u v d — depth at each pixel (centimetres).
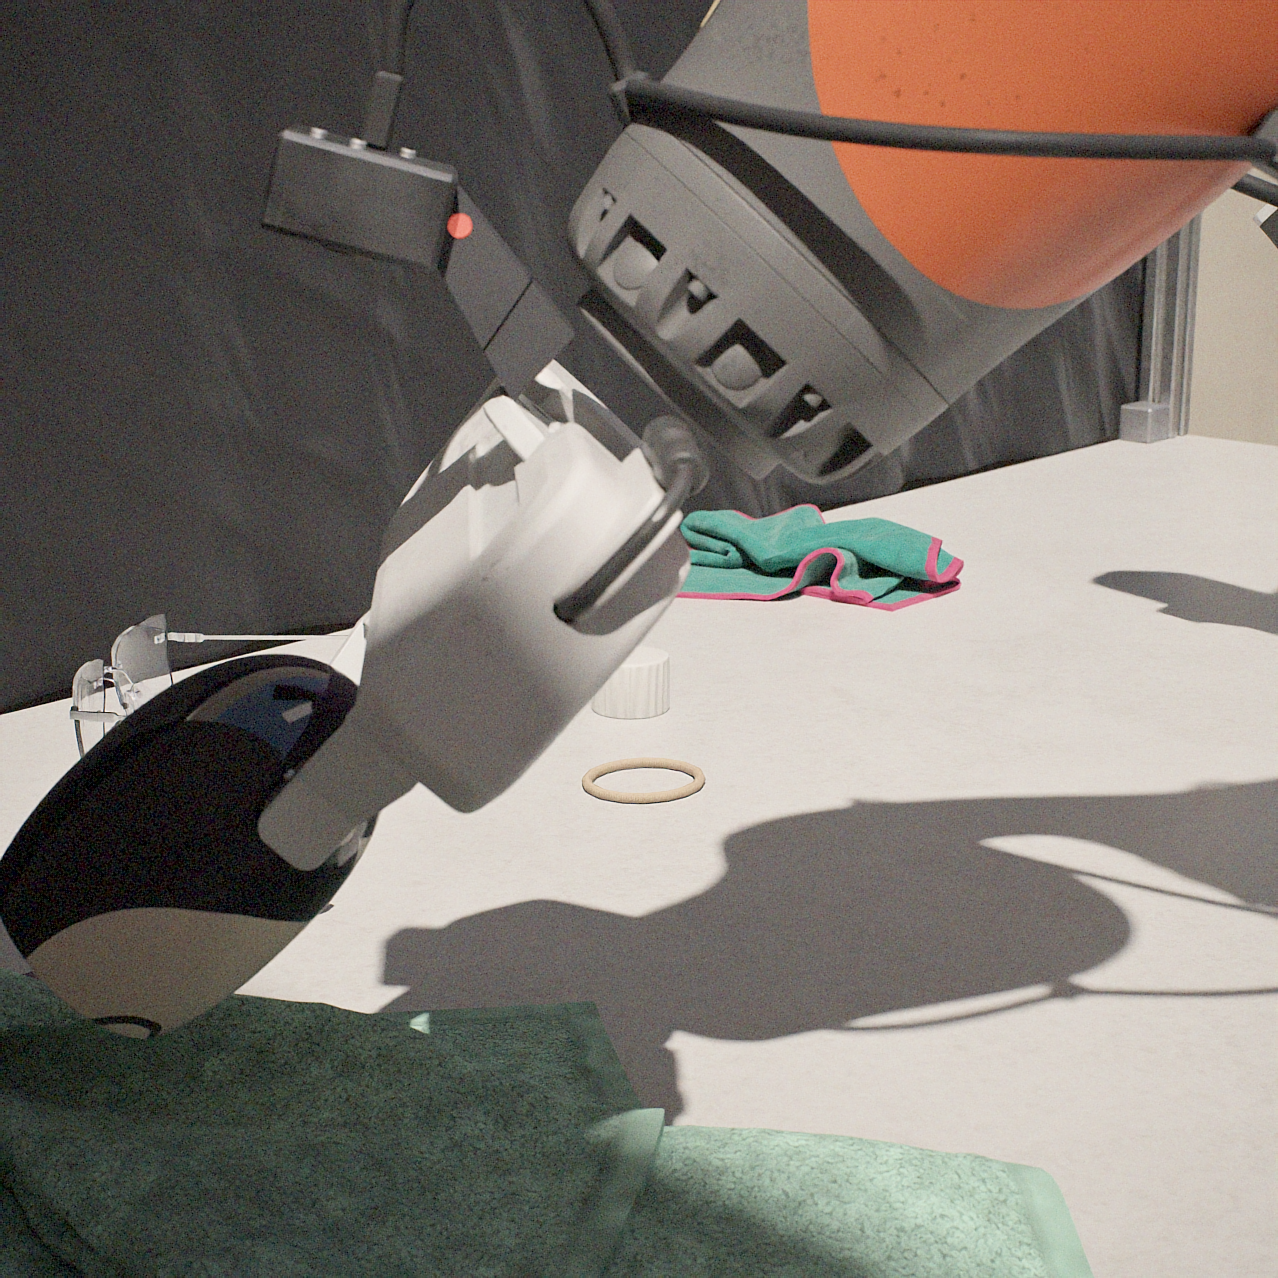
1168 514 152.5
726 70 52.6
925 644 120.4
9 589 108.2
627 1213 58.4
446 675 48.2
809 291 51.7
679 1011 75.7
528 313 55.3
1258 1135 67.3
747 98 52.0
